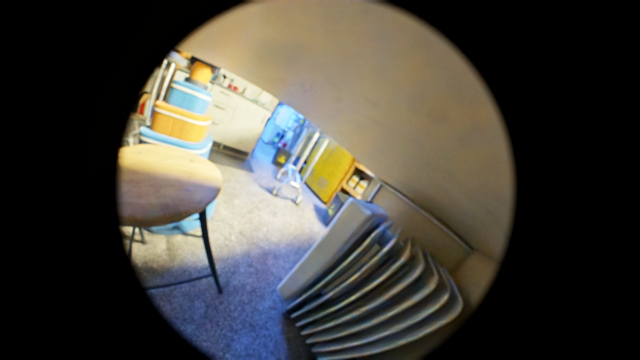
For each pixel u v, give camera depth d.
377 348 0.139
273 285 0.501
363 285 0.262
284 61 0.069
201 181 0.221
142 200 0.089
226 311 0.281
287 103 0.201
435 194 0.156
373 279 0.235
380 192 0.533
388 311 0.170
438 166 0.084
